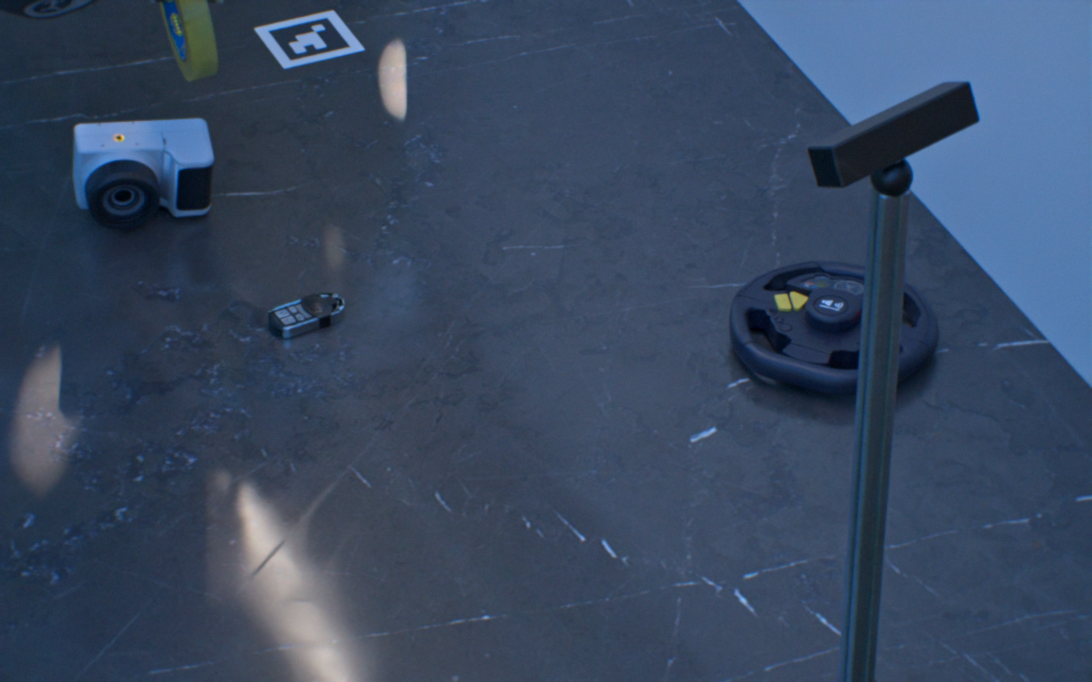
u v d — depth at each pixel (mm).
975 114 2100
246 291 2820
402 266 2850
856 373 2674
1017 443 2641
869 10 2941
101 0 3230
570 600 2485
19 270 2848
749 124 3037
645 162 2985
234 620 2468
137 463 2625
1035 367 2725
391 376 2719
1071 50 2602
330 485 2601
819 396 2694
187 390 2704
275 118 3050
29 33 3179
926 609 2474
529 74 3112
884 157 2058
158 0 2835
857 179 2046
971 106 2098
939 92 2090
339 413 2678
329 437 2652
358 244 2879
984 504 2577
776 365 2689
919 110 2073
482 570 2514
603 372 2722
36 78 3110
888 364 2176
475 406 2685
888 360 2174
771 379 2713
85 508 2578
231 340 2762
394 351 2748
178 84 3100
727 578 2505
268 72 3117
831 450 2635
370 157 2994
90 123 3044
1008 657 2429
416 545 2539
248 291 2820
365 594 2492
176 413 2679
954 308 2795
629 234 2889
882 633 2452
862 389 2196
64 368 2730
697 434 2653
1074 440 2644
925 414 2673
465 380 2714
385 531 2553
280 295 2815
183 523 2562
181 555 2530
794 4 3094
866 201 2931
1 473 2615
